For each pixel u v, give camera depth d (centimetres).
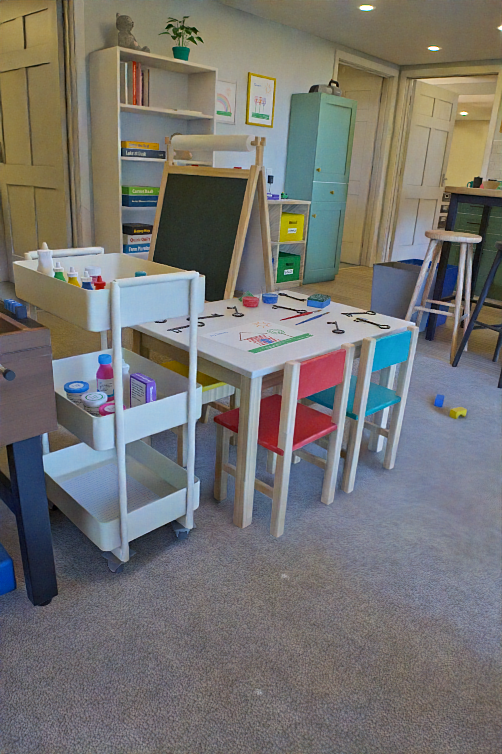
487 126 918.5
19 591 124.4
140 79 319.9
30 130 360.5
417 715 100.3
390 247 608.7
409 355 171.5
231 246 200.7
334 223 488.1
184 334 154.4
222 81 392.0
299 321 175.1
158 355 285.9
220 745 93.1
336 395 152.9
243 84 407.9
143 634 115.3
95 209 350.9
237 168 203.6
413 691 105.3
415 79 535.7
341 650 114.2
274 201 423.1
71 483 148.5
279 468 141.6
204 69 346.3
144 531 131.1
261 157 191.0
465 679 108.4
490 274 273.3
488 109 789.2
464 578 137.3
